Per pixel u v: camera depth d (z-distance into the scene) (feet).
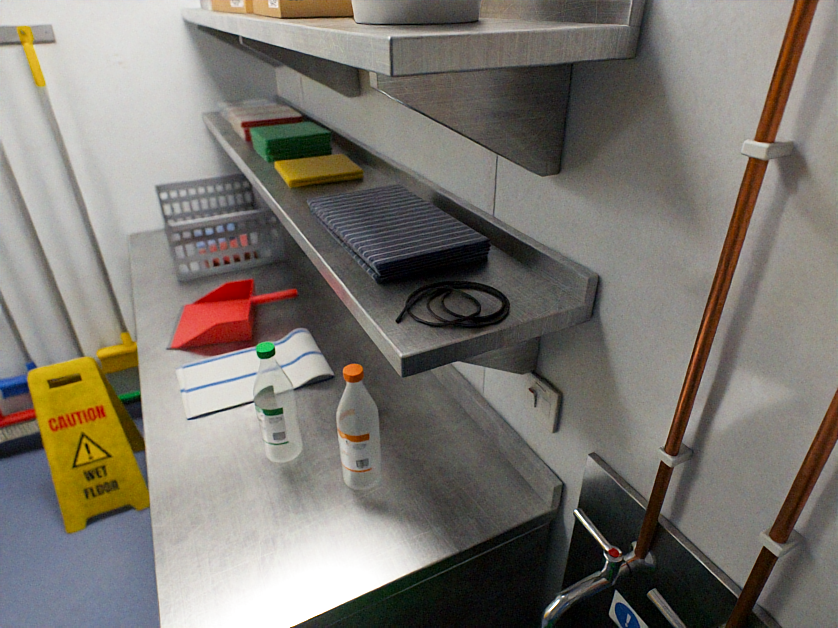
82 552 6.416
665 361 2.276
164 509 3.292
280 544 3.071
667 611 2.182
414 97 2.095
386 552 3.018
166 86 6.670
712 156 1.870
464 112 2.217
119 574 6.164
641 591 2.695
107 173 6.808
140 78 6.516
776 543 1.861
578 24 2.051
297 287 5.780
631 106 2.128
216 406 4.087
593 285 2.510
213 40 6.671
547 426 3.134
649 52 1.998
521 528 3.195
